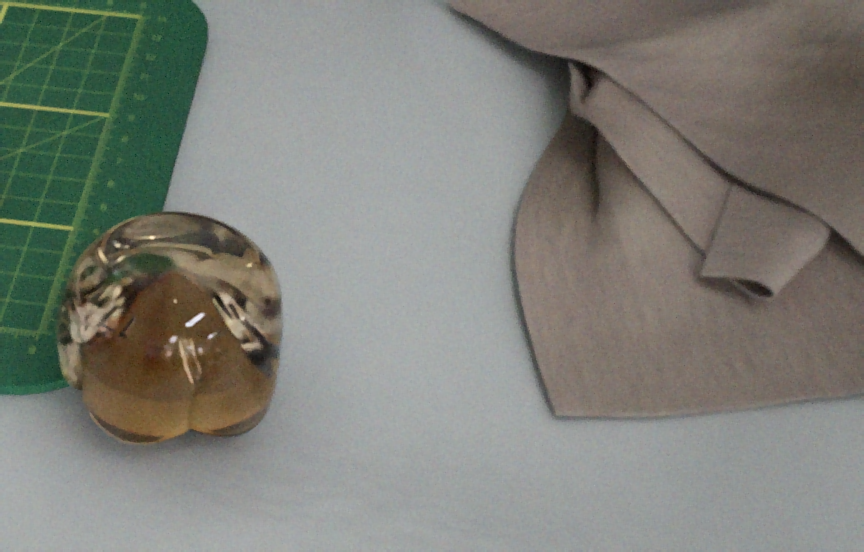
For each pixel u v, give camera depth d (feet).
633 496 1.418
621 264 1.593
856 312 1.556
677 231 1.624
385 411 1.485
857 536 1.389
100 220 1.645
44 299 1.567
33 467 1.438
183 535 1.388
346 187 1.697
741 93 1.775
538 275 1.595
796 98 1.776
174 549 1.378
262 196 1.687
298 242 1.639
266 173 1.712
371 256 1.626
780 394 1.492
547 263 1.609
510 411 1.485
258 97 1.800
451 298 1.585
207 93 1.805
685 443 1.460
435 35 1.880
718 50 1.798
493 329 1.557
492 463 1.443
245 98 1.799
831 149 1.701
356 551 1.377
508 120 1.774
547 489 1.423
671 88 1.756
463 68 1.838
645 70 1.766
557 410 1.475
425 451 1.452
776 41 1.820
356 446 1.456
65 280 1.585
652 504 1.412
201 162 1.724
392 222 1.660
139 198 1.668
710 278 1.592
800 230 1.605
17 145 1.725
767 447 1.457
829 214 1.617
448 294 1.589
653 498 1.417
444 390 1.503
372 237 1.645
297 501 1.413
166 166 1.703
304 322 1.562
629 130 1.700
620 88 1.742
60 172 1.695
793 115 1.754
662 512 1.406
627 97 1.734
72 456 1.447
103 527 1.393
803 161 1.695
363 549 1.378
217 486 1.424
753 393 1.495
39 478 1.430
